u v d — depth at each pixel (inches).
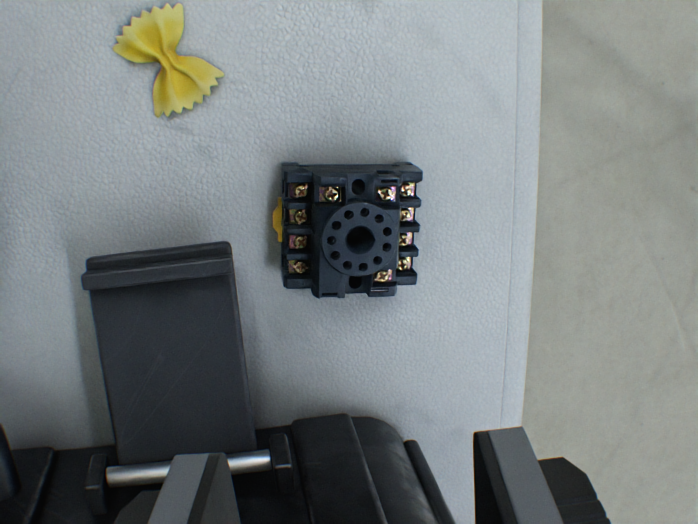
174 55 10.02
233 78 10.36
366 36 10.49
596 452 49.55
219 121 10.51
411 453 11.71
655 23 41.27
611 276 45.62
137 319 9.95
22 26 9.63
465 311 12.00
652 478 51.29
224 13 10.07
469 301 11.96
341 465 10.34
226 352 10.19
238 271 11.19
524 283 12.11
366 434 11.46
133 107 10.24
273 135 10.69
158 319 10.00
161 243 10.88
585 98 41.94
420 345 12.04
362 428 11.63
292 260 10.67
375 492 9.74
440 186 11.32
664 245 45.65
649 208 44.70
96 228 10.65
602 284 45.67
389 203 10.30
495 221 11.63
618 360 47.57
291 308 11.50
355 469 10.22
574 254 44.73
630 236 45.03
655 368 48.33
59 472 10.74
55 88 9.97
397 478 10.40
